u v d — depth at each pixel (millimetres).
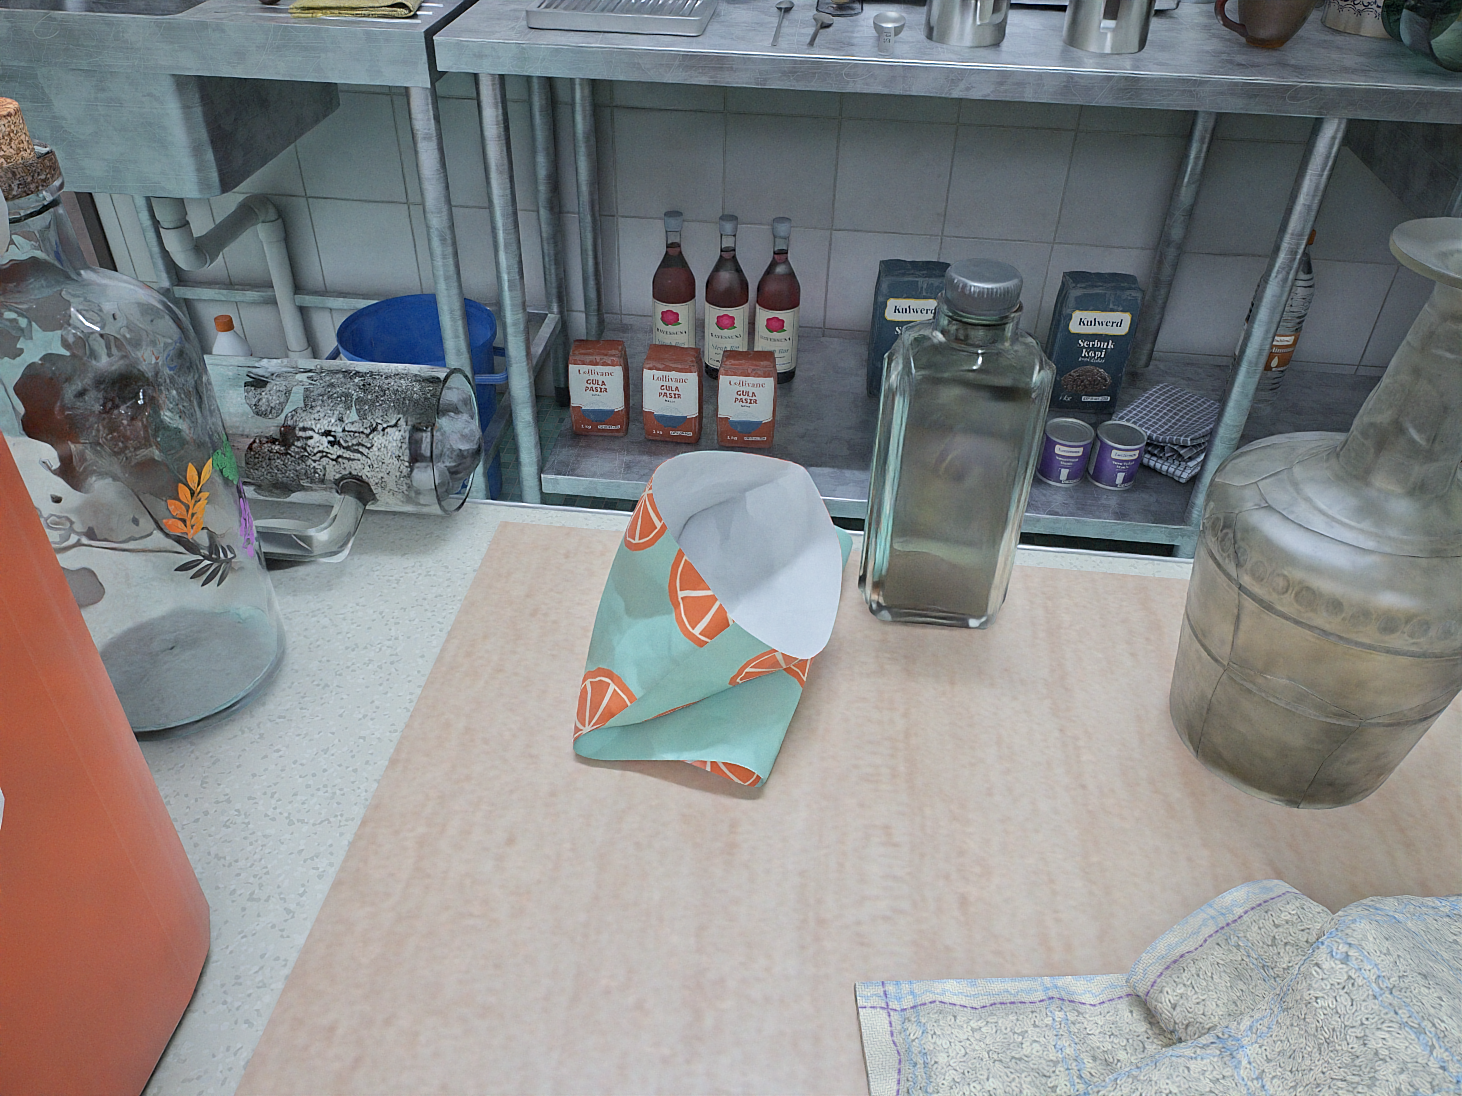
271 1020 313
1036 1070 301
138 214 2166
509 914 341
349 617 449
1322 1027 268
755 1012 318
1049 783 386
